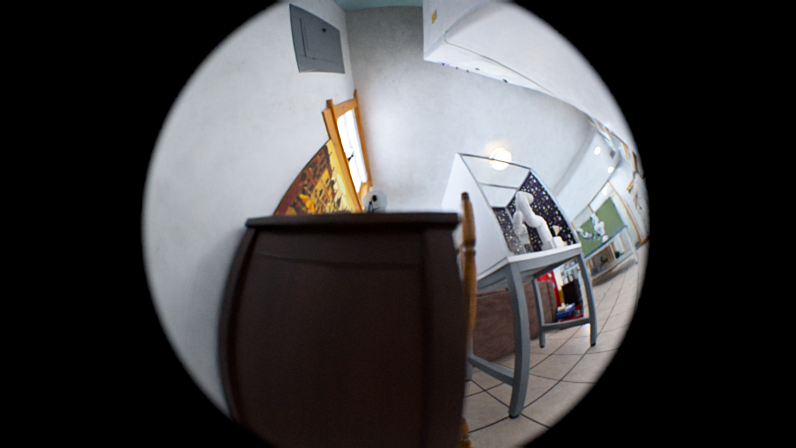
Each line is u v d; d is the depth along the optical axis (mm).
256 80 125
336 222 214
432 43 268
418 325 151
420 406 80
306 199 533
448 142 1404
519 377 177
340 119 1100
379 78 839
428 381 99
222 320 100
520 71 165
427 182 1941
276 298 165
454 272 173
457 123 1191
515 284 391
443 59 379
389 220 211
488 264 579
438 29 158
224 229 178
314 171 574
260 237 230
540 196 822
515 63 131
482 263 636
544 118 764
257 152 256
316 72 371
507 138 1194
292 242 222
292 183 447
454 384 88
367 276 191
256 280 178
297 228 231
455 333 128
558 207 616
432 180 1906
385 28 378
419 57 642
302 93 357
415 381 106
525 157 1332
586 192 1213
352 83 843
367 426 56
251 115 182
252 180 261
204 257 112
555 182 1502
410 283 184
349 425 54
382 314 161
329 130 651
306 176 516
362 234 227
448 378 95
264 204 322
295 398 68
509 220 1271
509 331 746
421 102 1045
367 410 76
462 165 842
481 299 946
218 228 159
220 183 154
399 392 96
